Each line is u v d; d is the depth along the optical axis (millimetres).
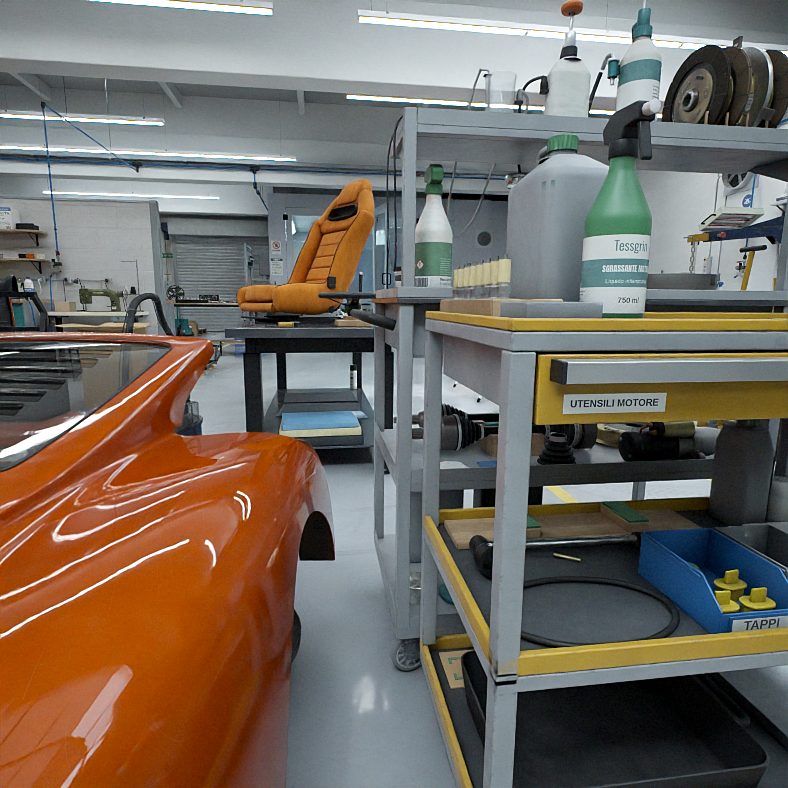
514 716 644
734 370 569
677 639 664
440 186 1099
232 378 6093
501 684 633
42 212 6127
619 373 550
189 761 517
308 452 1409
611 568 894
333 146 9400
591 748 871
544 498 2408
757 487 1018
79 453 1025
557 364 551
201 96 9045
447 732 883
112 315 5886
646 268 685
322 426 2743
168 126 9058
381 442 1429
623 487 2560
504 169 9888
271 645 763
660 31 5353
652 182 8222
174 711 524
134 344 1714
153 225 6311
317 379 6059
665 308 1180
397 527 1151
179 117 9058
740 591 788
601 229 678
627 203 665
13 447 1671
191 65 4820
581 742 883
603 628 728
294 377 6207
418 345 1116
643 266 679
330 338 2539
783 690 1006
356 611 1518
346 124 9450
